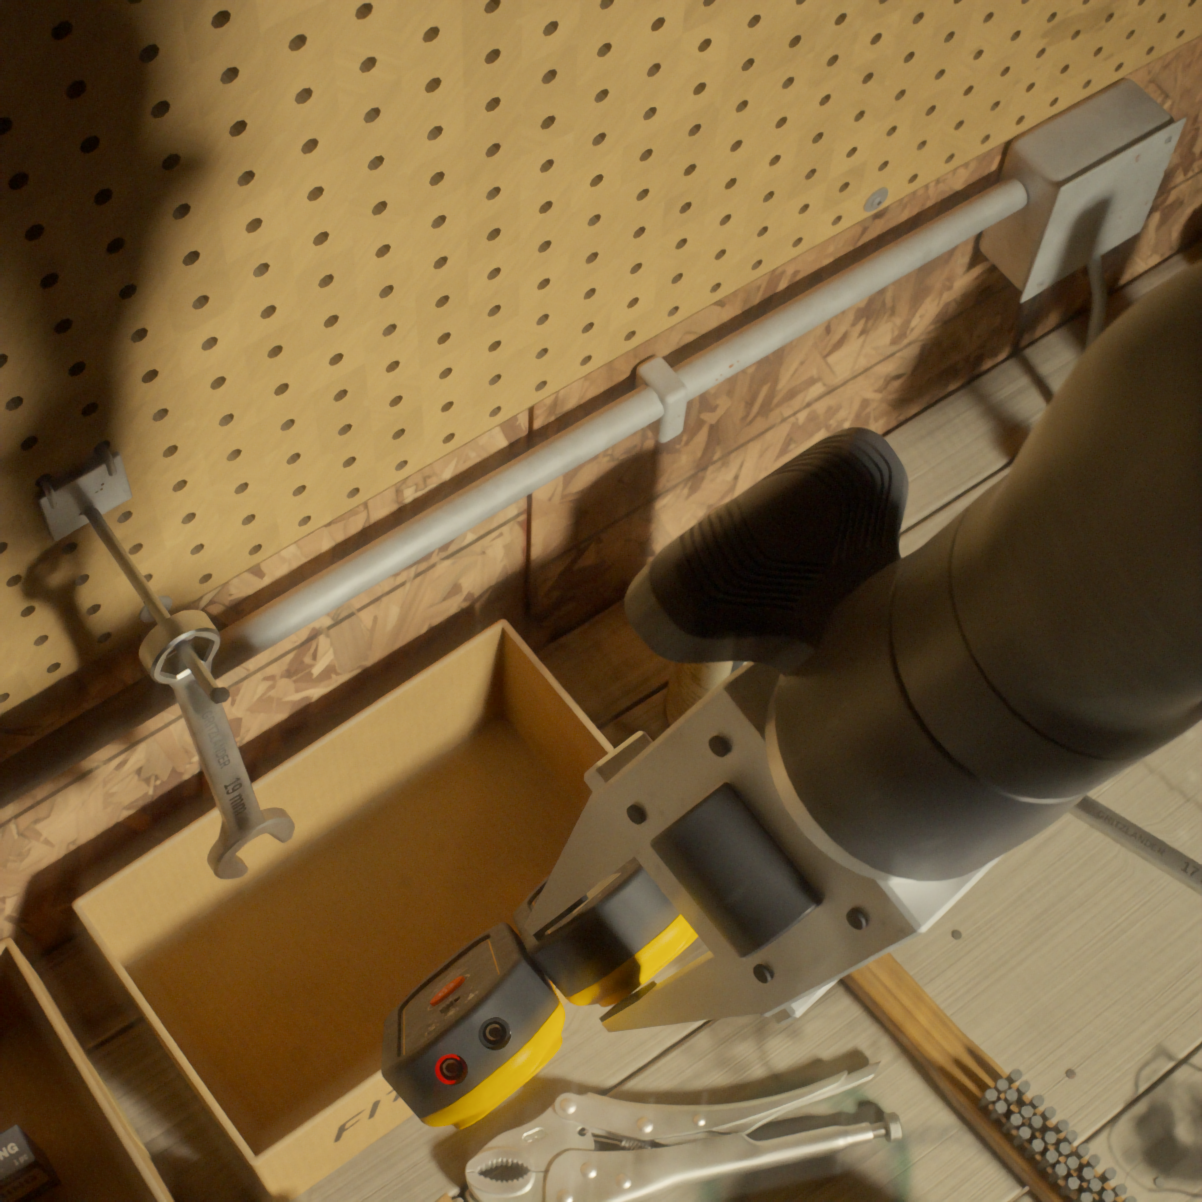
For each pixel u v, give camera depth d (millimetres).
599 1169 1019
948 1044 1053
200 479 771
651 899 650
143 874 998
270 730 1048
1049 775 419
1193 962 1107
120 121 587
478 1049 640
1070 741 405
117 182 608
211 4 573
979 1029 1083
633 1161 1022
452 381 836
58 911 1053
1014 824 443
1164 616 349
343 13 613
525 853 1118
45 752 869
